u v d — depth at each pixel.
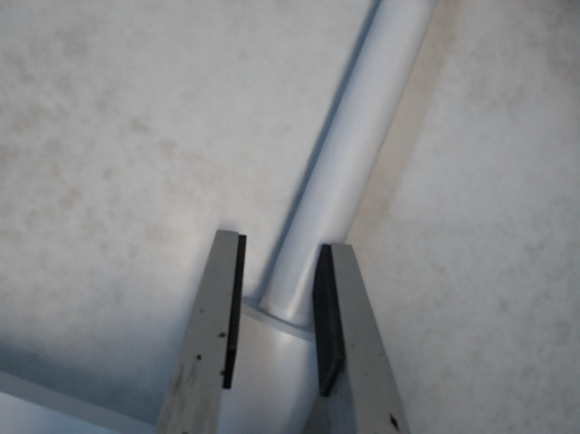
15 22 0.127
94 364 0.128
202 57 0.134
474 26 0.147
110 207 0.130
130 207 0.130
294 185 0.137
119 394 0.129
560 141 0.150
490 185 0.146
